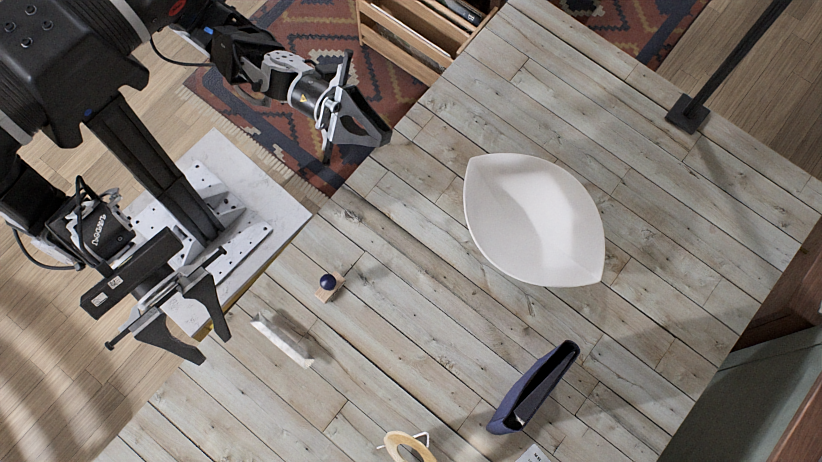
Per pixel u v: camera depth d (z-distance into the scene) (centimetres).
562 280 115.4
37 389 189.4
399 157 128.9
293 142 210.7
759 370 149.0
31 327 194.4
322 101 96.5
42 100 81.5
